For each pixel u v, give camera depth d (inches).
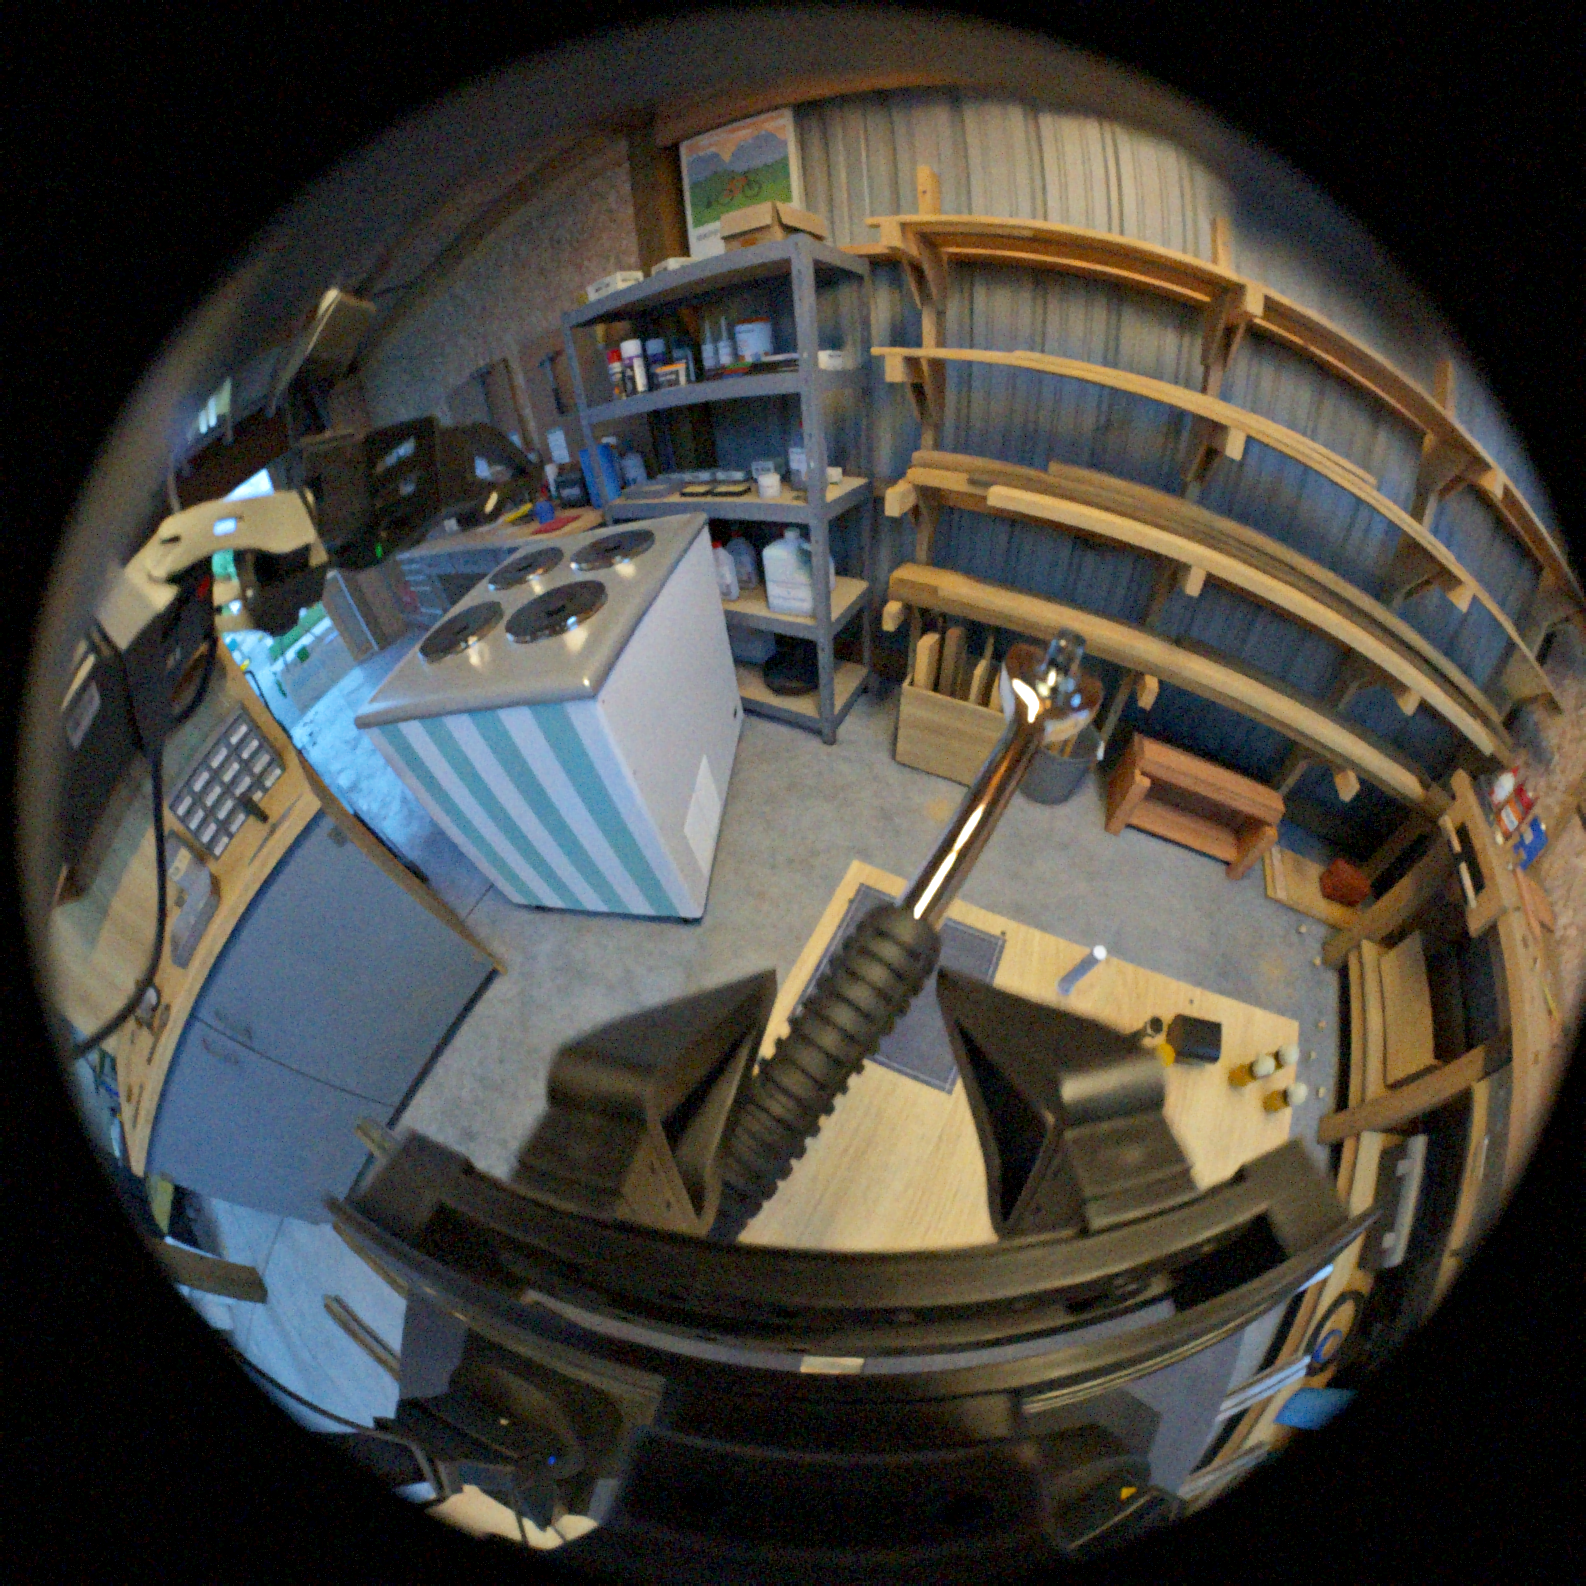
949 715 59.44
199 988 13.84
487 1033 46.37
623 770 34.47
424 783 36.64
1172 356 28.13
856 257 29.83
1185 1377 4.30
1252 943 46.32
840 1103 14.88
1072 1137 2.12
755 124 16.15
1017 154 14.57
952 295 35.07
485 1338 6.75
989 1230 11.37
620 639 32.04
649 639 37.63
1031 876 56.98
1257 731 54.03
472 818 40.55
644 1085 2.47
